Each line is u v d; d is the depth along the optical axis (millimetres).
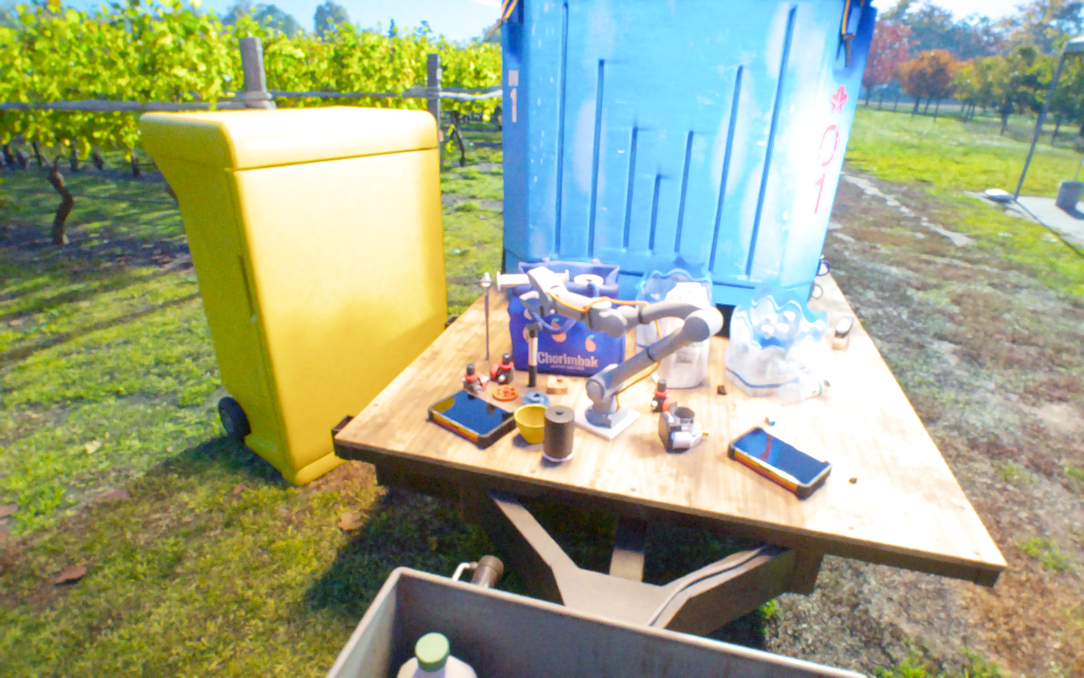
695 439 1466
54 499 1979
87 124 4126
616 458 1419
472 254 4855
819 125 1726
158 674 1428
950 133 20120
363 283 2106
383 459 1444
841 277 4669
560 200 2007
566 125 1889
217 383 2771
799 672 661
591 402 1630
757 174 1806
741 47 1673
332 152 1869
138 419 2456
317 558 1808
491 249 4988
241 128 1631
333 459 2194
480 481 1393
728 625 1644
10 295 3695
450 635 791
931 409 2801
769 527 1238
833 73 1671
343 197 1946
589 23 1746
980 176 10574
